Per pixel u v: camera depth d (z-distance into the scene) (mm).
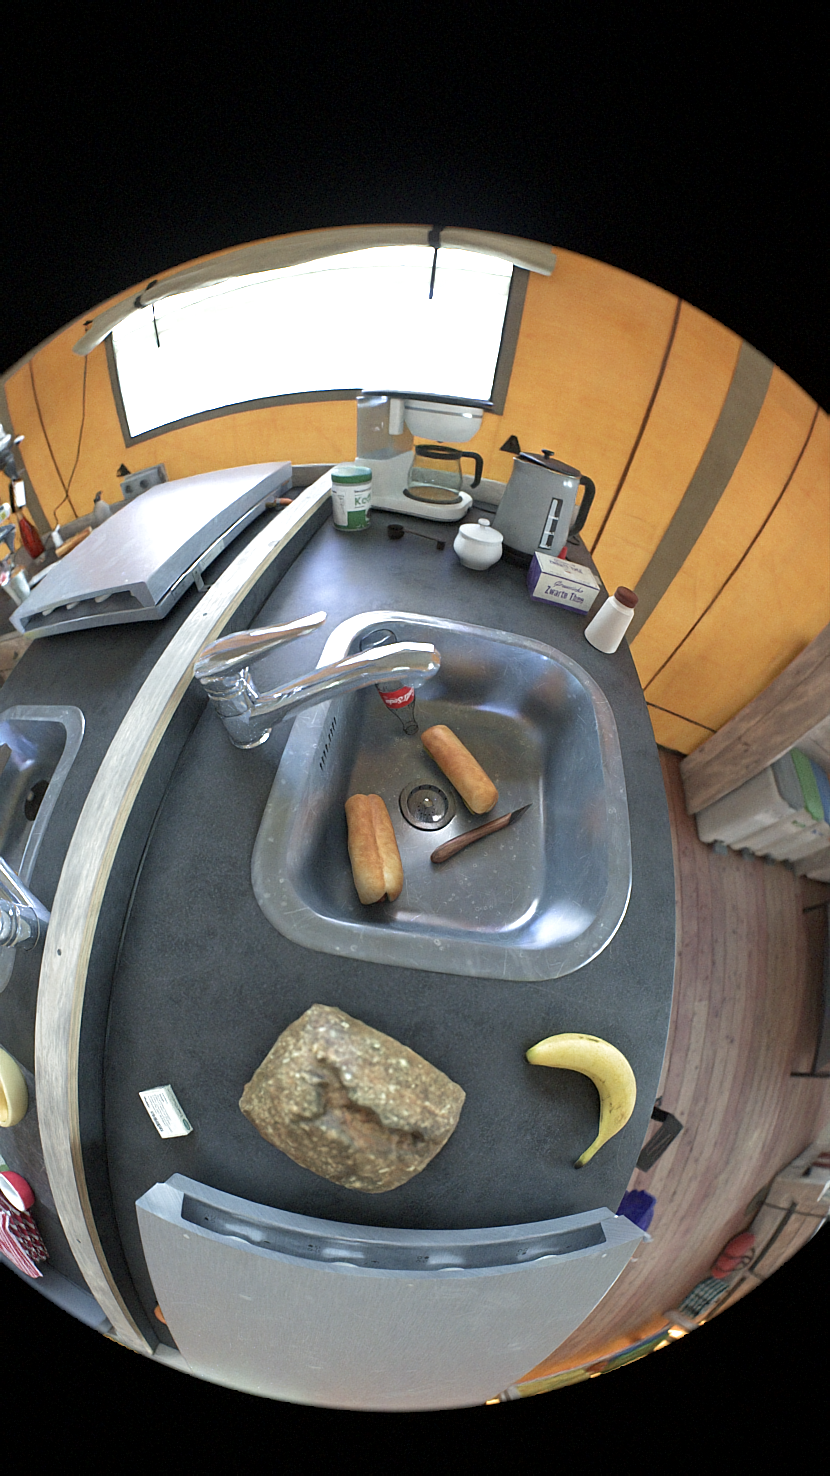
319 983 305
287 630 247
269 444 621
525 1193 222
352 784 536
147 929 308
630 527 684
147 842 338
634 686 468
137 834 322
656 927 334
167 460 607
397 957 316
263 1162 230
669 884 354
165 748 348
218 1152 228
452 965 315
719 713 1211
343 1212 212
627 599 397
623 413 363
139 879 326
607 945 327
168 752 355
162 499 521
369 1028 261
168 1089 243
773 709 878
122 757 300
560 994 308
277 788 370
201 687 392
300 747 389
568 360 271
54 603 372
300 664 438
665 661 1093
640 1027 293
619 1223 146
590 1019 298
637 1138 239
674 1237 531
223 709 322
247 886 333
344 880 489
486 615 496
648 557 749
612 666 479
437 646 498
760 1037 1011
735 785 1131
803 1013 1017
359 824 465
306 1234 164
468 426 411
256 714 340
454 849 501
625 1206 518
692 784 1436
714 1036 1047
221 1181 213
